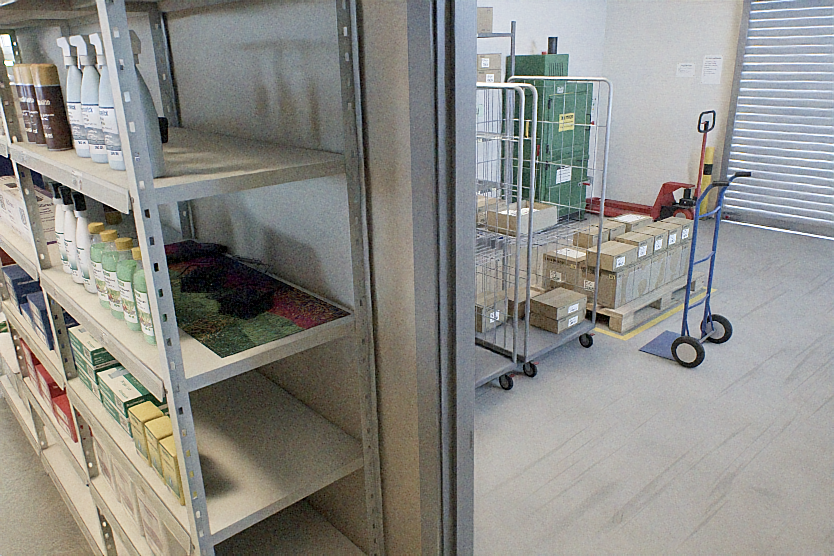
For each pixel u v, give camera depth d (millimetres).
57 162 1473
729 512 2713
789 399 3552
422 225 1306
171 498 1507
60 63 2987
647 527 2642
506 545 2567
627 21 7467
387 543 1763
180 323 1522
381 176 1388
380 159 1376
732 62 6722
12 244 2225
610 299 4449
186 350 1385
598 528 2644
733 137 6846
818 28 6029
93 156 1415
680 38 7061
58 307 2009
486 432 3325
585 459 3086
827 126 6177
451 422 1462
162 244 1164
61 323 2026
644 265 4587
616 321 4419
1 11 2182
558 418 3432
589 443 3209
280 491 1521
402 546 1706
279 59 1579
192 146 1645
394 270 1435
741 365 3939
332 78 1435
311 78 1496
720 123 6962
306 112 1546
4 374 4083
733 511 2718
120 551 2398
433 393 1417
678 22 7036
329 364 1763
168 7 1933
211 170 1294
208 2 1739
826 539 2552
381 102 1328
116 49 1038
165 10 1954
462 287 1358
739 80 6625
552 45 6583
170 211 2387
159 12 1990
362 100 1374
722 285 5238
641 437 3247
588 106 6854
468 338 1431
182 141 1747
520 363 4040
